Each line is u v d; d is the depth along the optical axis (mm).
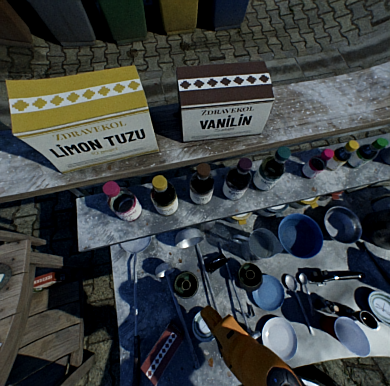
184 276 818
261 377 439
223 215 631
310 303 816
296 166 698
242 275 822
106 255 1629
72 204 1767
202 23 2658
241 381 509
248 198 653
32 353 1255
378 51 2510
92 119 259
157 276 819
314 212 958
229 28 2618
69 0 2120
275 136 376
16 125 251
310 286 847
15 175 336
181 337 691
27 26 2370
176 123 381
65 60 2361
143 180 1865
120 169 345
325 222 936
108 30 2555
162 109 391
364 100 412
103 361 1397
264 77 311
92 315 1483
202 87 300
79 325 1291
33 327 1291
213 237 905
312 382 1290
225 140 371
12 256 915
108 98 270
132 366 740
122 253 872
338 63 2462
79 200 636
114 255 868
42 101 265
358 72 438
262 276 832
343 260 886
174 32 2537
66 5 2145
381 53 2496
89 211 625
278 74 2377
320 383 1315
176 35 2561
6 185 329
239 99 295
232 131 352
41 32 2469
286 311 812
